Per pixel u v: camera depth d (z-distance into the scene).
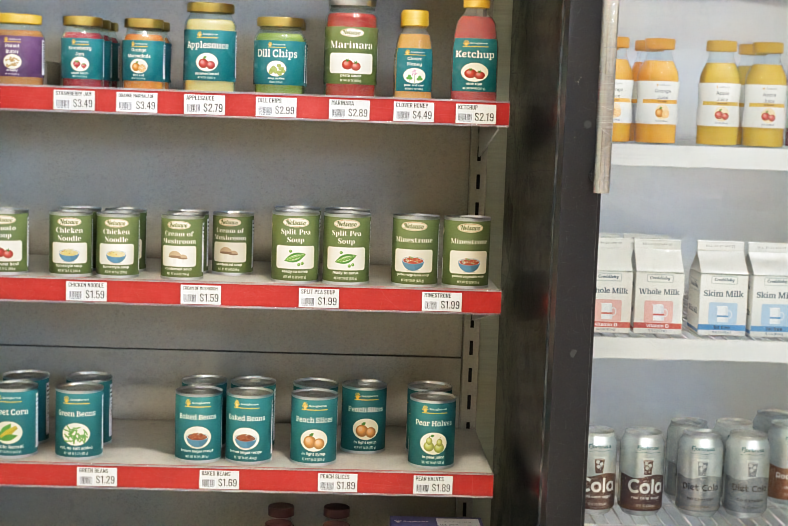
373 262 2.535
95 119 2.489
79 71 2.182
